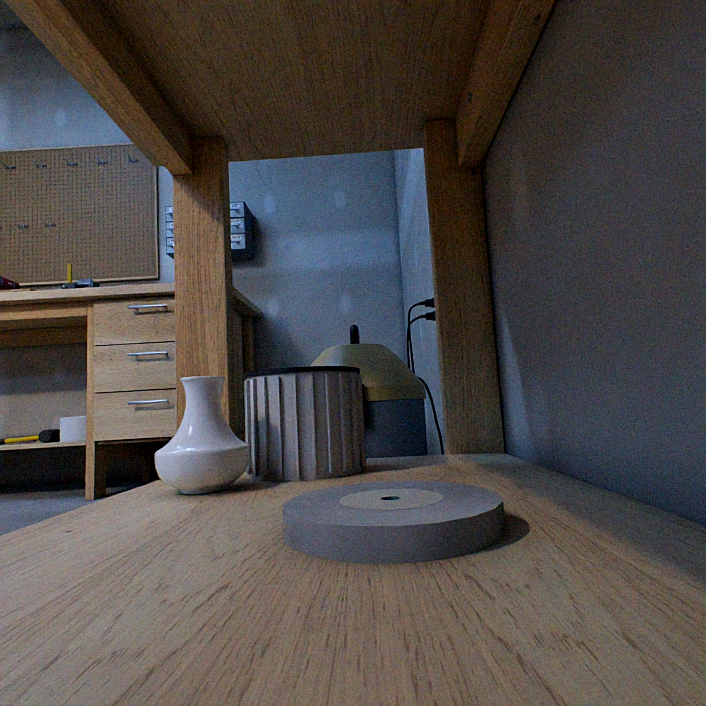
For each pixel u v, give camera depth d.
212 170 0.814
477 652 0.158
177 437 0.504
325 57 0.653
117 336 2.046
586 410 0.461
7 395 2.659
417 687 0.141
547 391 0.558
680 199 0.312
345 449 0.569
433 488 0.352
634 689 0.136
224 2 0.561
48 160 2.768
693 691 0.135
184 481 0.481
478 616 0.184
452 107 0.777
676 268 0.319
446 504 0.295
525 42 0.528
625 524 0.302
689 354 0.311
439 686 0.141
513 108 0.626
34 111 2.834
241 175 2.739
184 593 0.224
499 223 0.713
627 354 0.383
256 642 0.173
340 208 2.692
